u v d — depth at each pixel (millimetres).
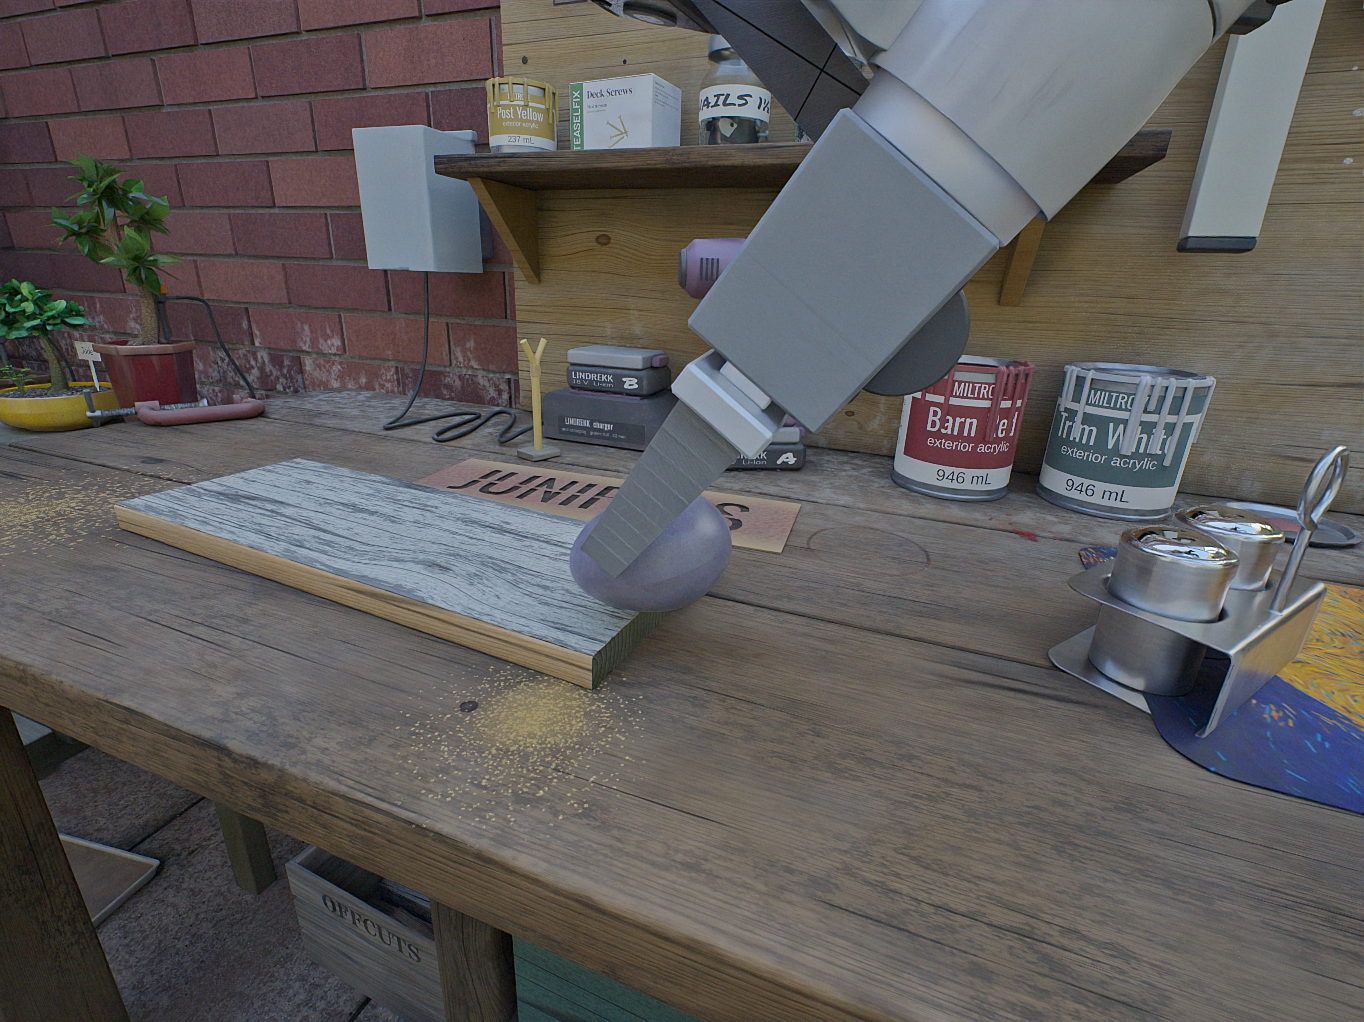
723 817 227
